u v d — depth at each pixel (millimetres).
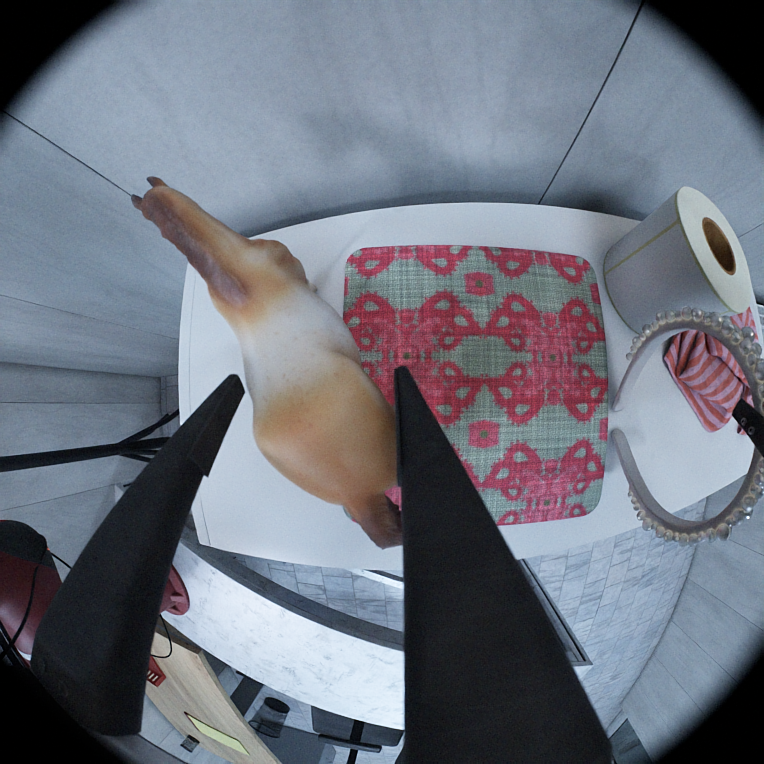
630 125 95
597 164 152
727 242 76
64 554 501
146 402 1170
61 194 98
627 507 174
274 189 205
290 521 215
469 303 202
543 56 69
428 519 52
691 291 100
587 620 903
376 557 204
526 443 191
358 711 332
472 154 175
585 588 929
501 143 157
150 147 111
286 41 68
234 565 417
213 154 144
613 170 152
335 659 346
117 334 490
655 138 93
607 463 181
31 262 143
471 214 206
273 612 365
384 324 210
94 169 99
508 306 197
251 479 221
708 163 79
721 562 548
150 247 237
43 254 146
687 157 90
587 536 179
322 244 222
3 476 325
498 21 53
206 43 53
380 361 209
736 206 98
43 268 167
